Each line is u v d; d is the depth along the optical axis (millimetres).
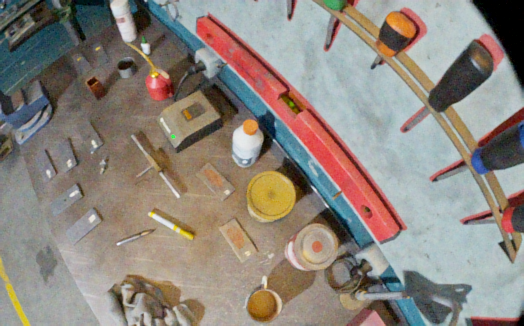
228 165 827
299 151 707
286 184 702
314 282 748
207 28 533
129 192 803
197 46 809
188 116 786
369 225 472
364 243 679
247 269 756
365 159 437
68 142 835
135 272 747
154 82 801
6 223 1661
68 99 888
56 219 778
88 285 733
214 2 494
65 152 825
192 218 788
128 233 774
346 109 404
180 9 640
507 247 185
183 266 755
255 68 501
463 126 217
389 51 224
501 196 199
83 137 839
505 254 204
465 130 216
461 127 216
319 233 666
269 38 445
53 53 1699
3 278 1556
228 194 801
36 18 947
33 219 1676
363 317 676
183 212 792
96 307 718
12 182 1741
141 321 666
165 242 770
